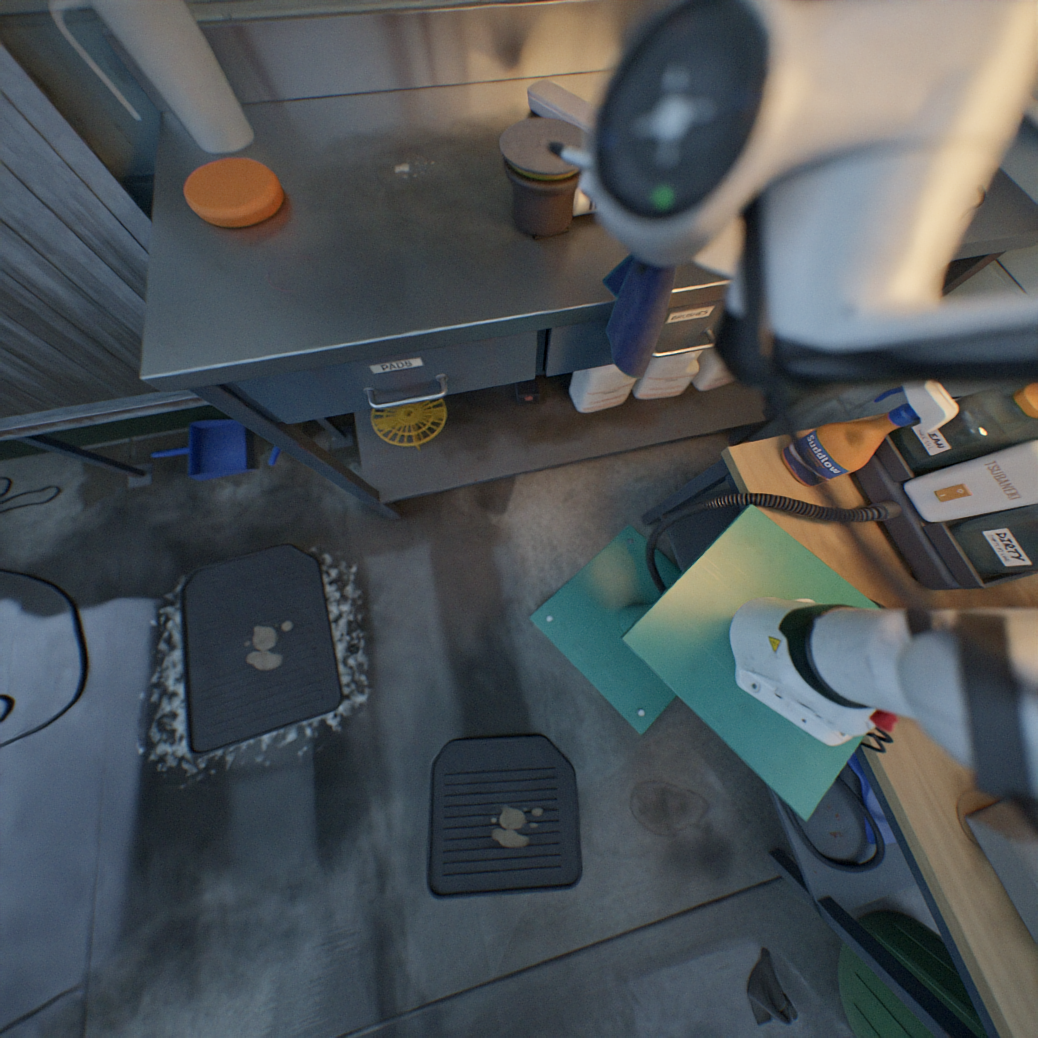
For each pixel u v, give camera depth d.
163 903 0.960
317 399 0.580
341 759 1.077
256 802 1.036
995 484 0.530
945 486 0.589
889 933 0.940
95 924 0.942
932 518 0.620
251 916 0.959
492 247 0.540
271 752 1.077
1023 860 0.499
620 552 1.293
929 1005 0.640
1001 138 0.145
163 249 0.517
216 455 1.368
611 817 1.054
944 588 0.632
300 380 0.532
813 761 0.498
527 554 1.292
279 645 1.164
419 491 1.119
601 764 1.095
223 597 1.205
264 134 0.605
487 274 0.522
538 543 1.306
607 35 0.655
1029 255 0.663
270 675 1.136
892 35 0.126
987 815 0.549
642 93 0.140
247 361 0.463
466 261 0.529
